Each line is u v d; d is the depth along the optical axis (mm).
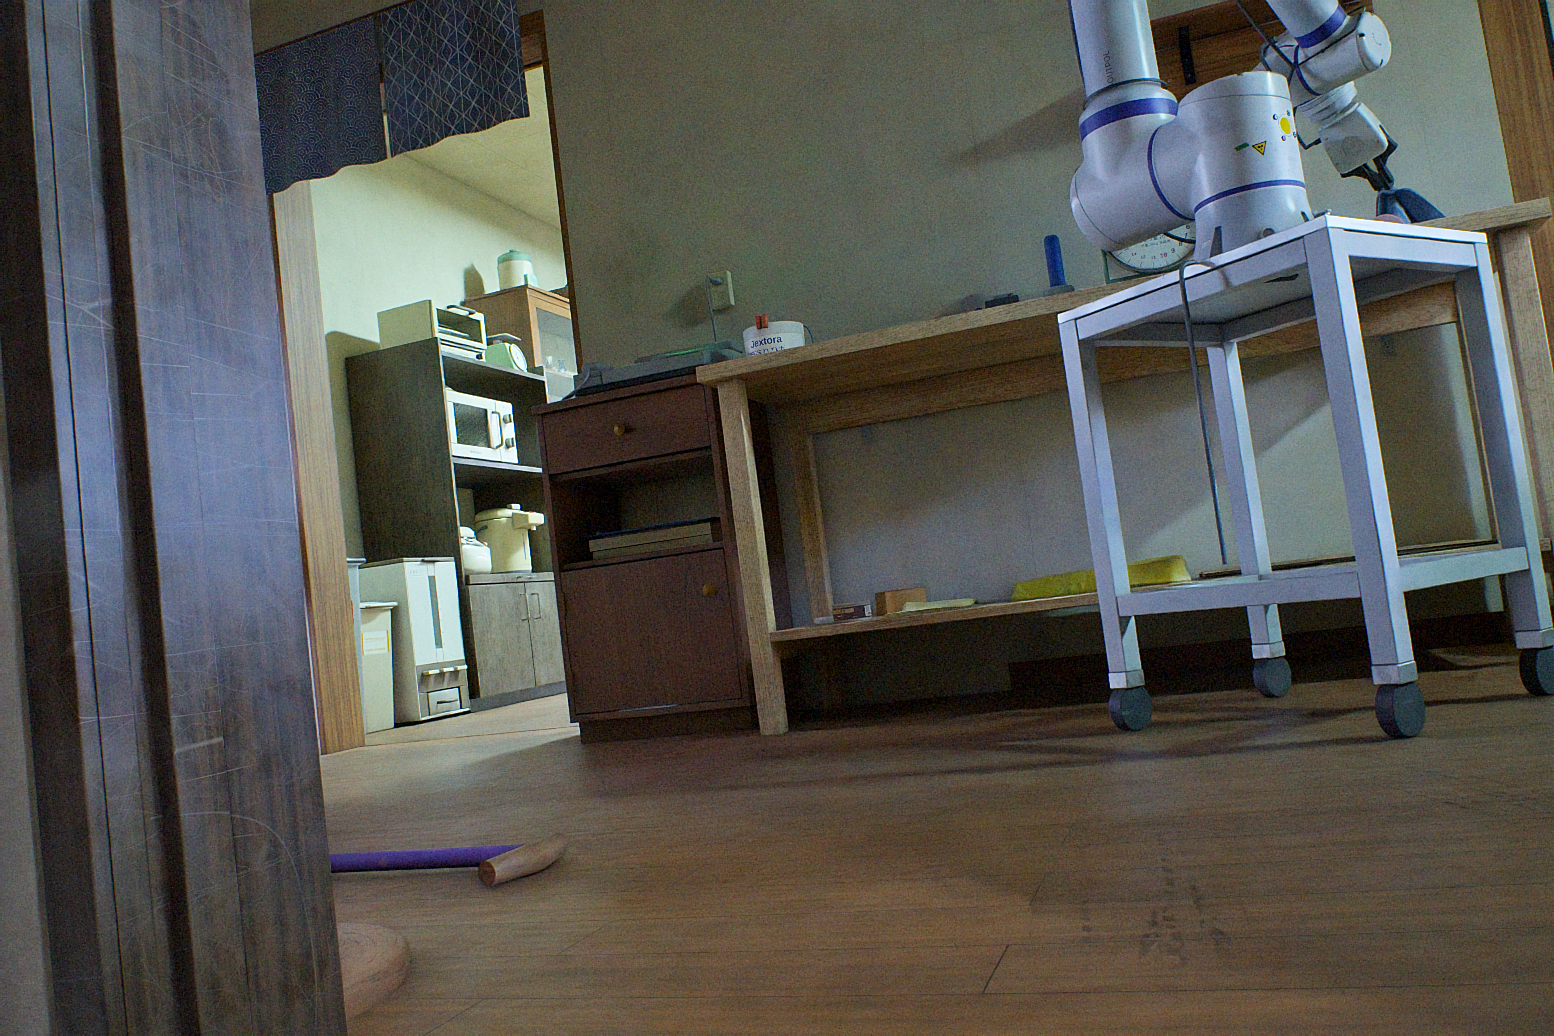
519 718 3929
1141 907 898
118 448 566
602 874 1271
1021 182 2783
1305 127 2578
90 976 520
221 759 583
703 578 2649
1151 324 1962
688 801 1703
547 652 5074
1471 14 2473
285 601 654
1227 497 2613
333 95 3373
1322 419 2552
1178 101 2668
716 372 2473
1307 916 824
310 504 3493
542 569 5397
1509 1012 618
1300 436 2566
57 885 528
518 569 5174
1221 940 797
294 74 3420
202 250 633
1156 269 2294
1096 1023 681
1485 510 2443
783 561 2931
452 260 5683
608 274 3142
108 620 547
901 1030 709
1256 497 2041
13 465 544
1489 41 2460
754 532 2468
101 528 551
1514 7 2446
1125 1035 658
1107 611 1852
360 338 4965
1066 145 2750
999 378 2722
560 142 3201
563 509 2830
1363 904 833
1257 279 1596
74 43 574
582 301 3166
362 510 4786
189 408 595
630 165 3128
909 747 1985
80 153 569
